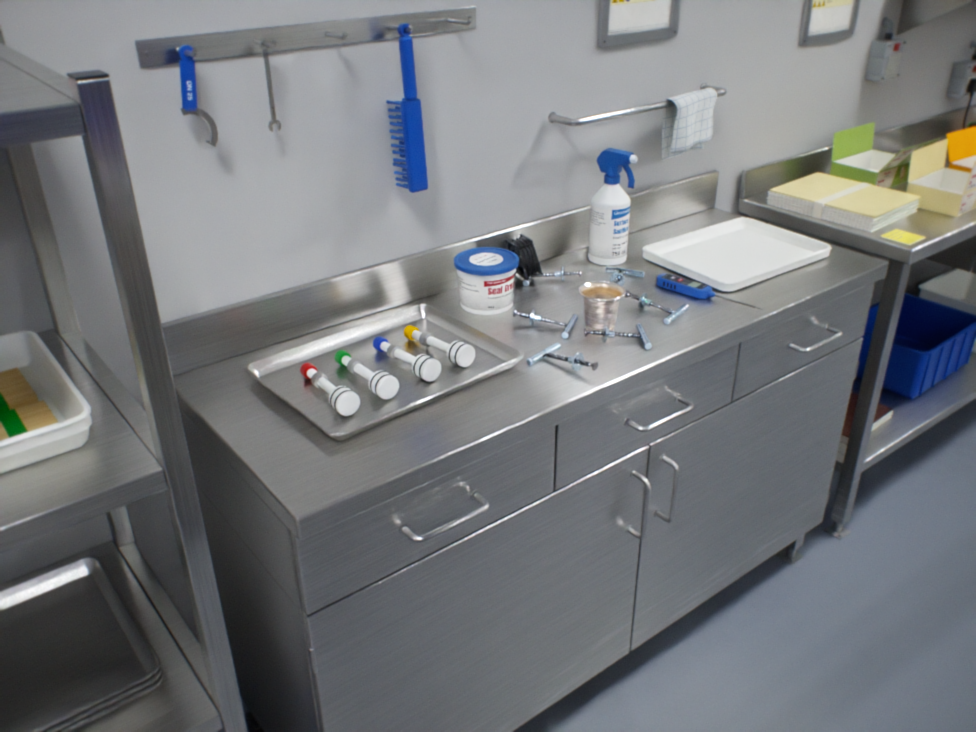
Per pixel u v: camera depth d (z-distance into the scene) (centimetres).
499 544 153.9
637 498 176.2
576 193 203.9
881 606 229.3
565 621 177.0
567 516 163.5
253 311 160.9
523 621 167.7
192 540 112.2
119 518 157.1
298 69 150.8
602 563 177.4
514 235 194.0
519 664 172.5
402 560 139.9
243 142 149.7
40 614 140.9
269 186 155.7
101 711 124.3
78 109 85.1
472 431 139.4
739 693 205.0
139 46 133.3
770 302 181.6
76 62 129.3
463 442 136.7
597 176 206.1
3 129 81.8
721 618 226.1
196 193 148.0
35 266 136.6
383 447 135.7
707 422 181.8
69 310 137.7
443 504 140.9
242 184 152.5
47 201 134.1
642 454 171.2
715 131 226.6
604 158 191.8
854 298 201.2
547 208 200.0
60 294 135.9
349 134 161.6
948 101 297.0
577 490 162.3
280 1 144.5
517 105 183.3
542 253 201.5
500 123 182.4
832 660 213.5
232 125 147.4
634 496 175.2
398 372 156.3
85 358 131.0
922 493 271.7
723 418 185.2
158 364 100.1
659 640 219.6
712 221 225.6
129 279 94.3
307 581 128.8
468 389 151.1
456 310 179.4
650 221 221.0
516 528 155.2
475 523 147.7
